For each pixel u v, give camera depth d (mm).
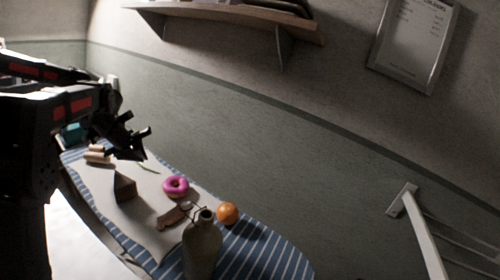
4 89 454
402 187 512
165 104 840
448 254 472
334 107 543
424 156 458
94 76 1131
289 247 570
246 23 508
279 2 360
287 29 420
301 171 650
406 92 439
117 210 483
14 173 104
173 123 851
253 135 688
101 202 479
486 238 386
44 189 134
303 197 676
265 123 655
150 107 897
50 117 157
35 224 123
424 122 436
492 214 367
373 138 517
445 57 358
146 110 920
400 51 409
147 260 394
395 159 502
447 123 403
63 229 319
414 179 488
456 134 395
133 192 537
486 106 328
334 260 702
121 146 413
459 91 363
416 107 437
